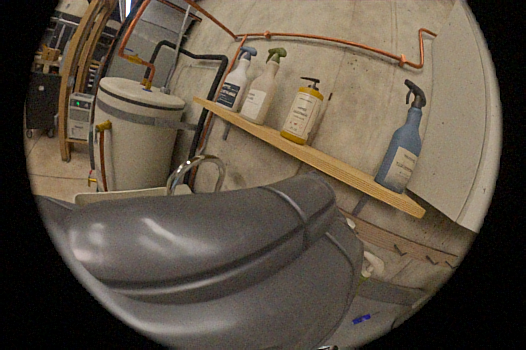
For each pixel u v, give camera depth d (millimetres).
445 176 102
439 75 168
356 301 157
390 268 182
